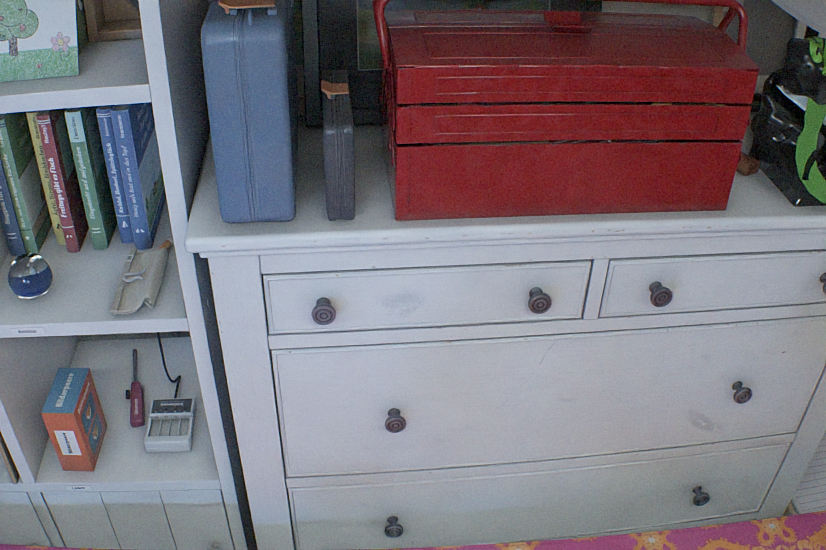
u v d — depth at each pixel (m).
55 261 1.239
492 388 1.181
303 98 1.235
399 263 1.033
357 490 1.289
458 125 0.932
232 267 1.009
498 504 1.347
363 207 1.027
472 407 1.201
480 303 1.085
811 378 1.252
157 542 1.427
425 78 0.894
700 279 1.100
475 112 0.924
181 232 1.045
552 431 1.251
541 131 0.946
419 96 0.906
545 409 1.220
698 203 1.028
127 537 1.413
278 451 1.213
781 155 1.066
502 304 1.090
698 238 1.056
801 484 1.526
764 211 1.041
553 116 0.936
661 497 1.391
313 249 0.995
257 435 1.189
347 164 0.941
